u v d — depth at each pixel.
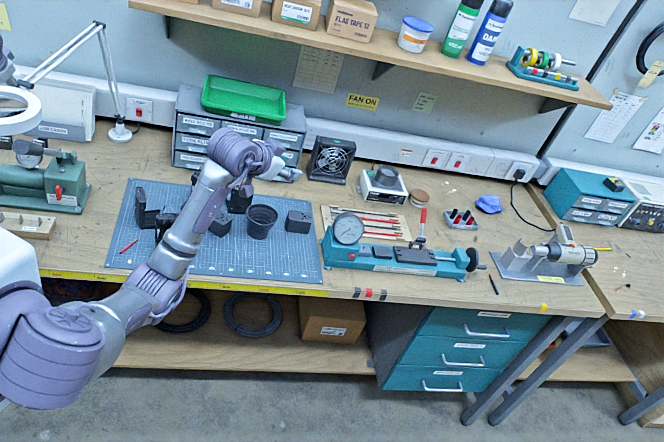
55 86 1.452
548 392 2.442
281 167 0.991
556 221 1.912
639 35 1.690
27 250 0.596
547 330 1.734
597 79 1.792
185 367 1.801
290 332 2.029
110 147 1.533
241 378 2.061
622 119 1.930
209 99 1.487
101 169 1.448
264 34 1.316
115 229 1.288
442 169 1.913
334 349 2.025
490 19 1.455
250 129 1.476
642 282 1.759
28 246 0.599
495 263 1.606
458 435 2.133
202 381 2.007
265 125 1.478
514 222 1.828
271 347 1.953
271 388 2.063
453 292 1.456
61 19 1.431
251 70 1.610
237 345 1.919
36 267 0.620
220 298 2.064
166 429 1.830
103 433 1.761
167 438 1.807
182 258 0.897
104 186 1.399
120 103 1.484
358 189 1.713
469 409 2.136
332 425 2.014
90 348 0.579
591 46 1.697
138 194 1.265
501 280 1.557
